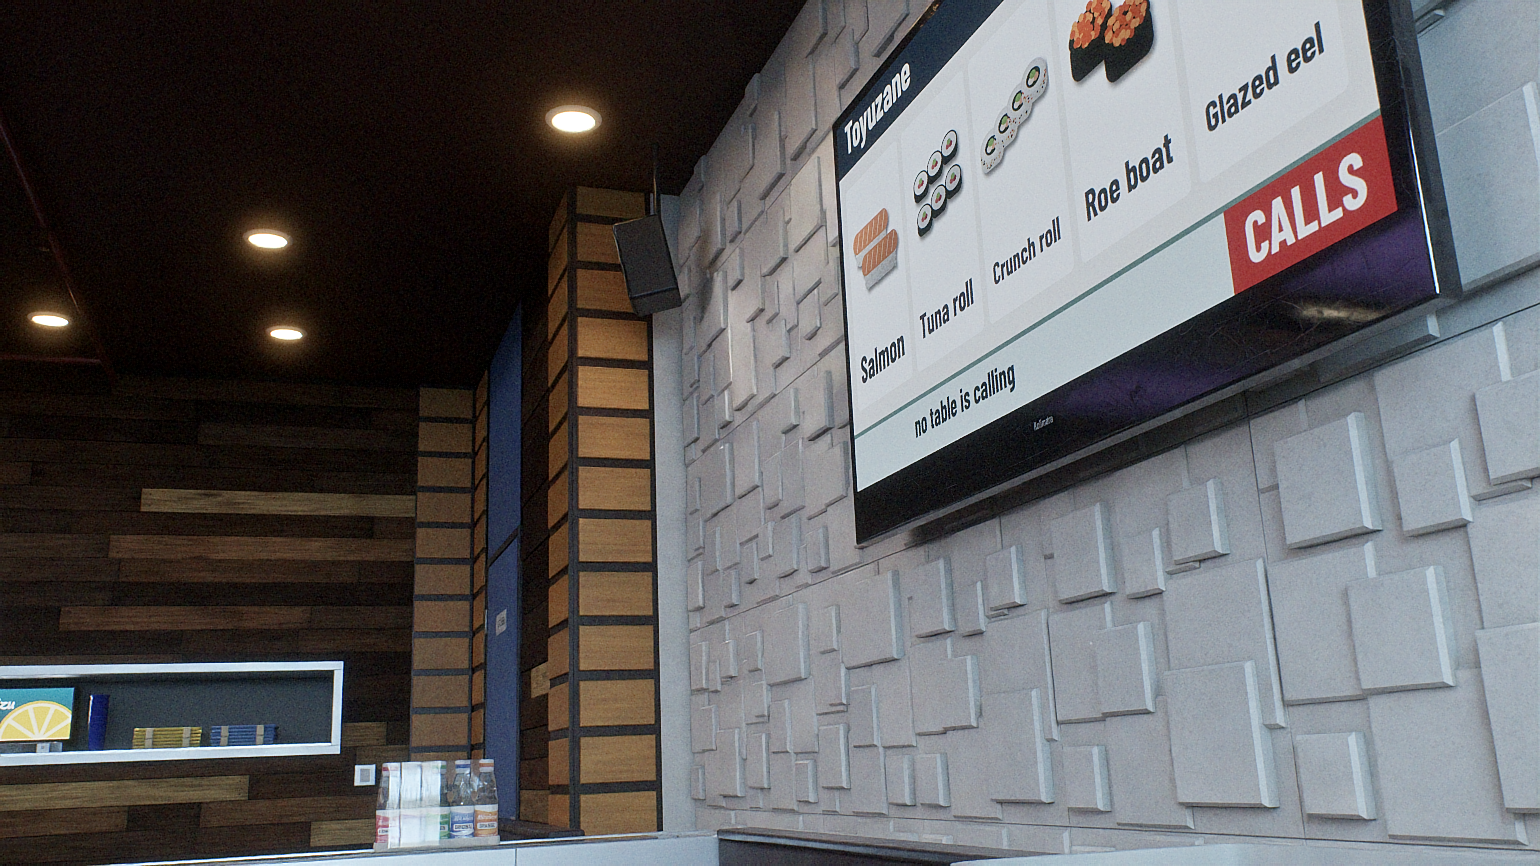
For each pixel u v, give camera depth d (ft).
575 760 12.187
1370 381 4.733
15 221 13.864
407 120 12.101
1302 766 4.883
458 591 19.477
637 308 12.363
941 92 7.250
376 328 17.595
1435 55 4.484
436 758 18.807
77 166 12.713
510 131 12.390
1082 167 5.876
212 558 18.541
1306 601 4.941
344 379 19.749
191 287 15.886
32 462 18.086
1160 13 5.376
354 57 11.015
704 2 10.442
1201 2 5.127
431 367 19.356
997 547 7.168
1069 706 6.422
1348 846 4.737
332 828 18.193
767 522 10.824
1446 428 4.375
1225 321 4.916
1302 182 4.557
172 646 18.098
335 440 19.485
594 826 12.069
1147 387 5.355
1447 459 4.331
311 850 18.047
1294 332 4.568
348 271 15.600
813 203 9.944
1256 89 4.803
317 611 18.818
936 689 7.764
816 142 10.061
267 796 18.024
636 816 12.217
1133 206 5.495
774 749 10.259
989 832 7.103
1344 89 4.389
